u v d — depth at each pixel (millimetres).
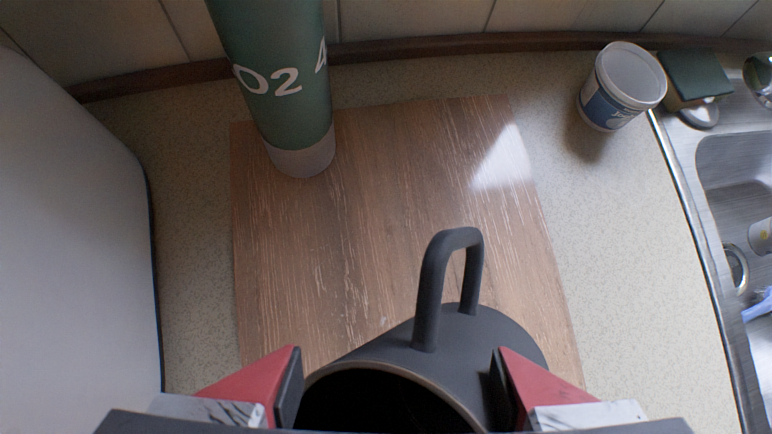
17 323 159
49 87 221
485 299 339
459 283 342
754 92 439
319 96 265
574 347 328
